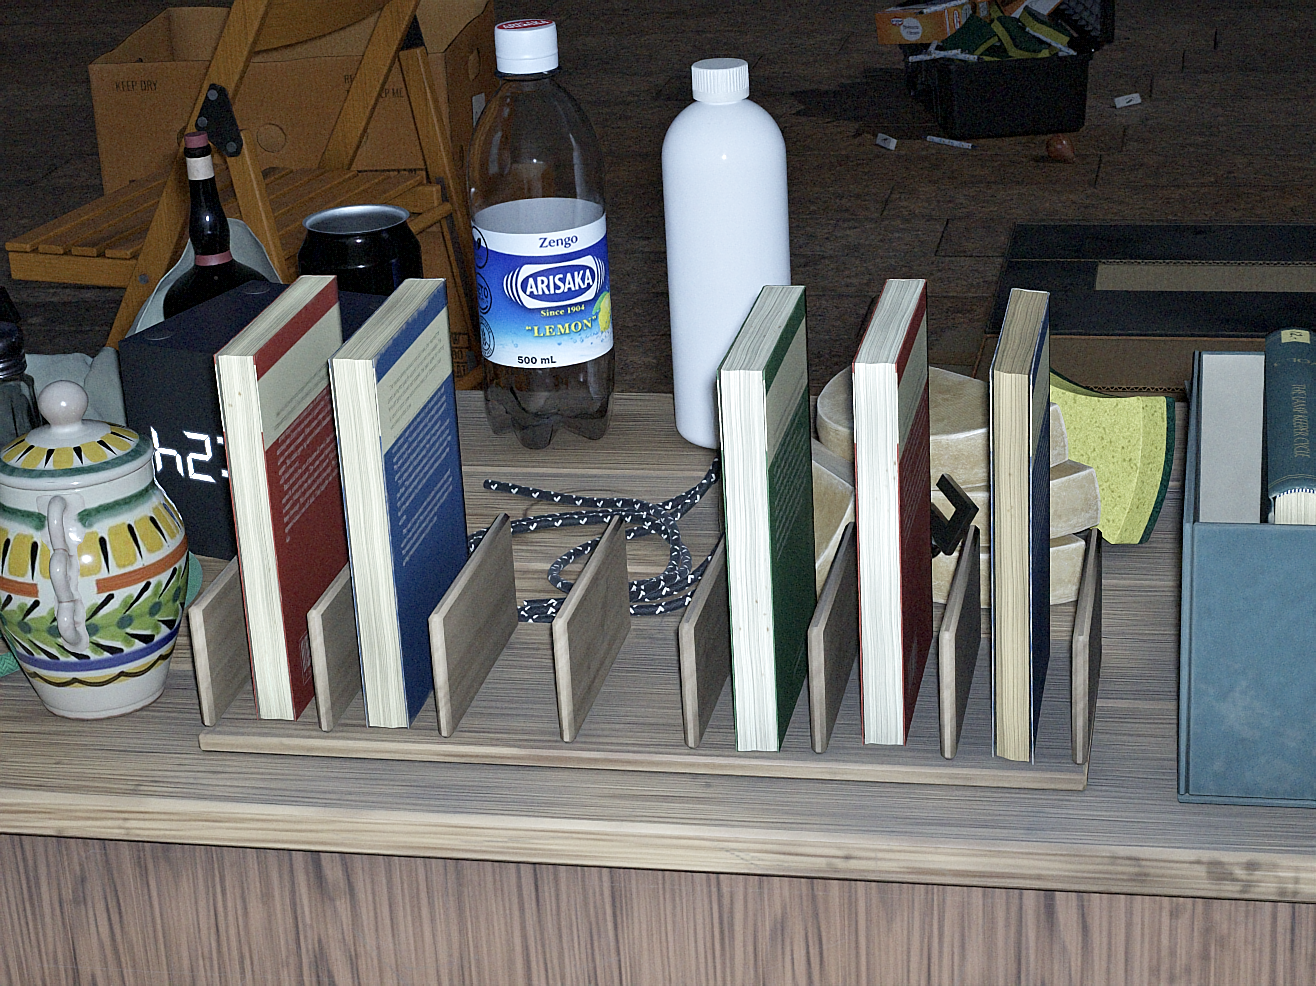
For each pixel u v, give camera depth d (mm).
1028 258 2988
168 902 1130
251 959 1132
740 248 1373
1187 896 1008
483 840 1058
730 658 1145
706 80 1362
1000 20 5041
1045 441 1086
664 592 1240
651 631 1191
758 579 1050
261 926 1125
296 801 1076
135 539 1123
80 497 1111
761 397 1022
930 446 1193
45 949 1152
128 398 1311
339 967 1125
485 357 1434
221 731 1120
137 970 1146
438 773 1092
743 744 1077
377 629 1099
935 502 1204
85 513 1114
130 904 1134
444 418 1154
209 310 1340
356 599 1098
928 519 1141
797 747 1079
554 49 1382
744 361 1029
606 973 1099
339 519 1176
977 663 1143
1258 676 1008
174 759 1116
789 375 1078
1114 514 1256
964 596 1079
